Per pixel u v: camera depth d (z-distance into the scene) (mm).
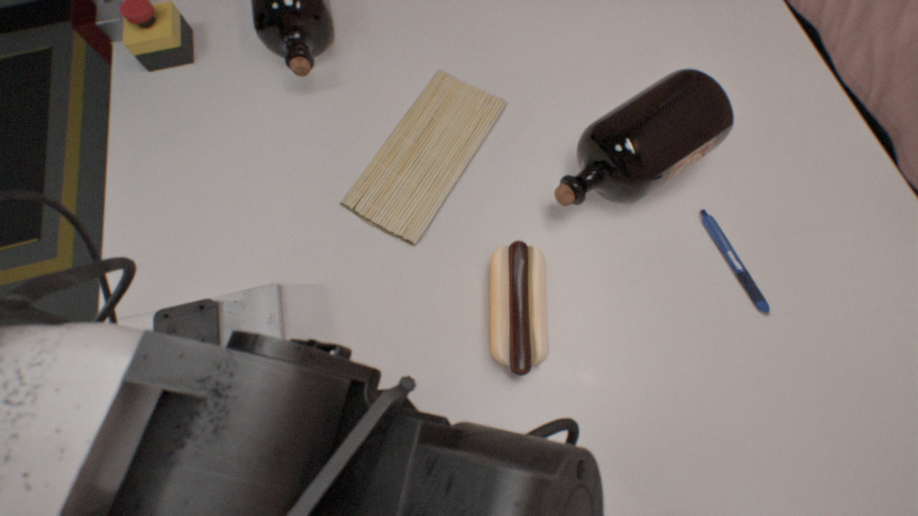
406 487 157
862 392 495
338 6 733
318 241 587
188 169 635
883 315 523
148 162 642
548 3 715
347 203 591
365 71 684
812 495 463
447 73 660
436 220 590
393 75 678
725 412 493
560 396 507
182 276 578
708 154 607
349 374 178
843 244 554
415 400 512
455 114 637
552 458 159
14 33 1925
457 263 568
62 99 1790
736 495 466
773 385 501
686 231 569
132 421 153
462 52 688
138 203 619
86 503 138
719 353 515
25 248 1565
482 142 630
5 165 1685
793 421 488
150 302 568
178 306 540
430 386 517
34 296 139
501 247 523
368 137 641
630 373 512
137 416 156
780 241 559
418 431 163
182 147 649
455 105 642
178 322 533
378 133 643
